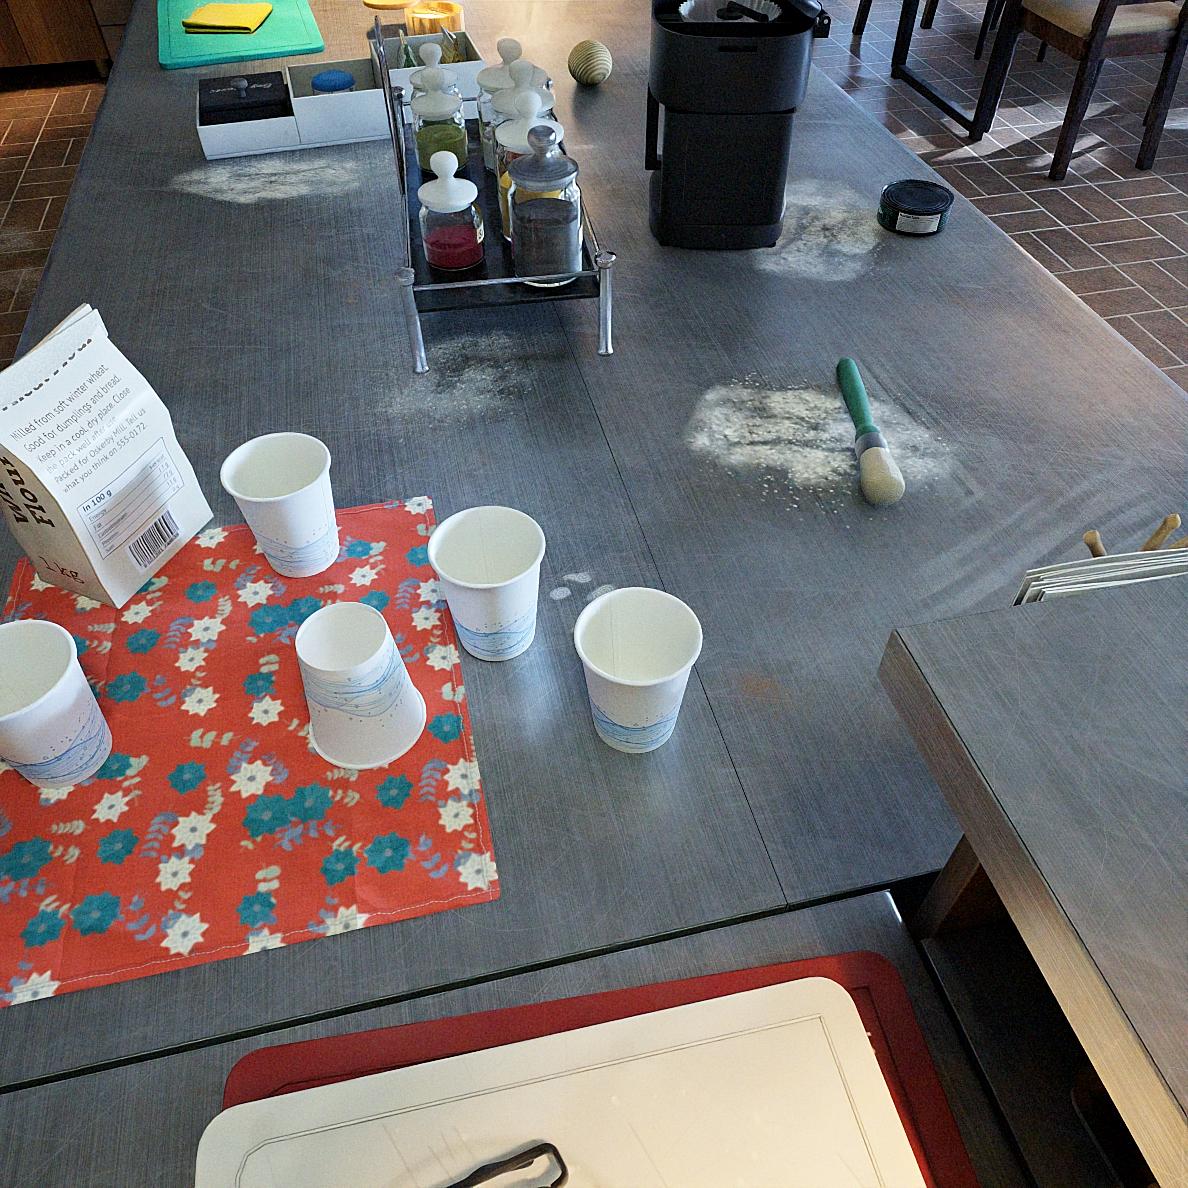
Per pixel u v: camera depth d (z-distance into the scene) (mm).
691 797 605
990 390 905
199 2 1747
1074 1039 502
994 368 930
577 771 619
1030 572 589
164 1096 488
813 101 1412
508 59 1021
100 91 4006
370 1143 440
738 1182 428
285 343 973
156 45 1615
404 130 1185
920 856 575
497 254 962
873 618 707
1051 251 2973
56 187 3364
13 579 743
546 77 1038
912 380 917
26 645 600
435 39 1375
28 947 541
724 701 656
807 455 839
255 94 1278
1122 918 290
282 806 602
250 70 1526
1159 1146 264
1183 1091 257
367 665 567
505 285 919
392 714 604
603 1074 459
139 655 689
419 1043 485
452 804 602
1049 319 990
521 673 675
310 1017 517
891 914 550
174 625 708
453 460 840
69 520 657
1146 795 320
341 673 562
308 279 1063
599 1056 465
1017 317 993
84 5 3840
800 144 1304
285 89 1367
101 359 674
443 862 575
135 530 717
